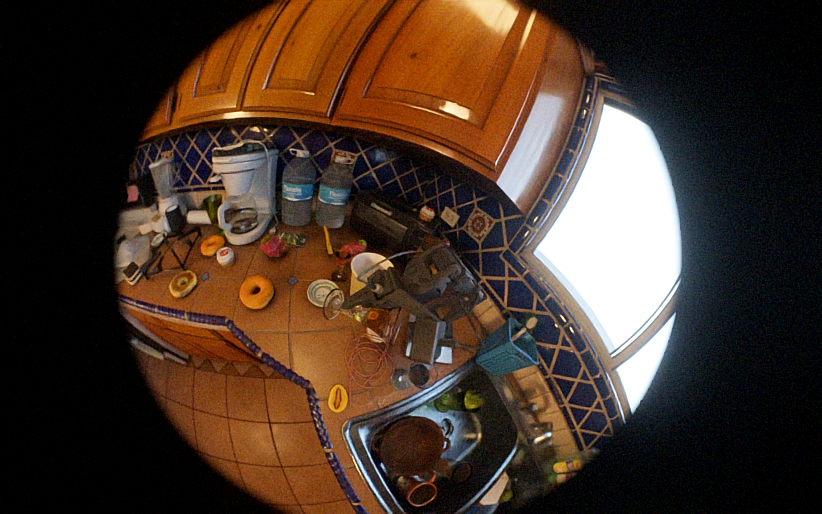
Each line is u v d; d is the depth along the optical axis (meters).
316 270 0.447
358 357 0.293
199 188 0.263
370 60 0.145
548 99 0.095
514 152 0.191
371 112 0.225
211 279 0.216
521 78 0.081
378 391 0.241
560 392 0.157
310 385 0.198
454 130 0.200
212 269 0.234
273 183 0.463
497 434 0.189
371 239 0.675
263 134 0.336
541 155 0.213
